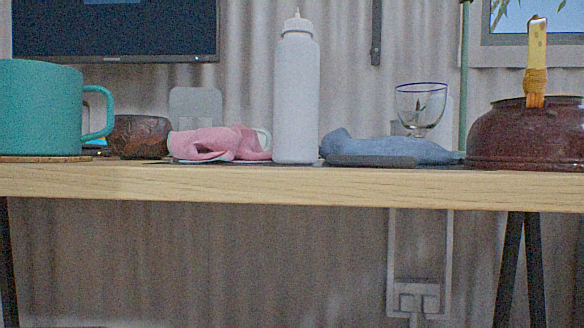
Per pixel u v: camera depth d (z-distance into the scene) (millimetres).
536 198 263
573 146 299
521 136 317
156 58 811
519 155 318
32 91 329
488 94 920
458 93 928
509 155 324
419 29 922
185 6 799
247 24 966
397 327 961
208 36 797
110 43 818
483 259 934
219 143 390
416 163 315
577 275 871
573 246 910
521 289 919
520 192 263
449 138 716
